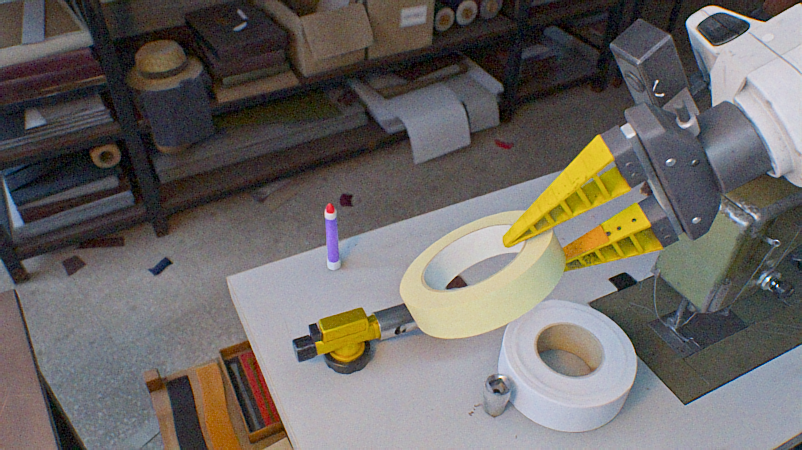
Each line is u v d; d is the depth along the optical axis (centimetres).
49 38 158.1
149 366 170.0
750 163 37.6
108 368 169.2
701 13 41.8
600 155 37.6
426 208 221.6
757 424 74.7
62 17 166.7
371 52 209.8
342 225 214.0
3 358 79.5
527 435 73.1
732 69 37.5
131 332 178.4
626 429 73.9
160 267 197.3
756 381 79.3
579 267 45.4
